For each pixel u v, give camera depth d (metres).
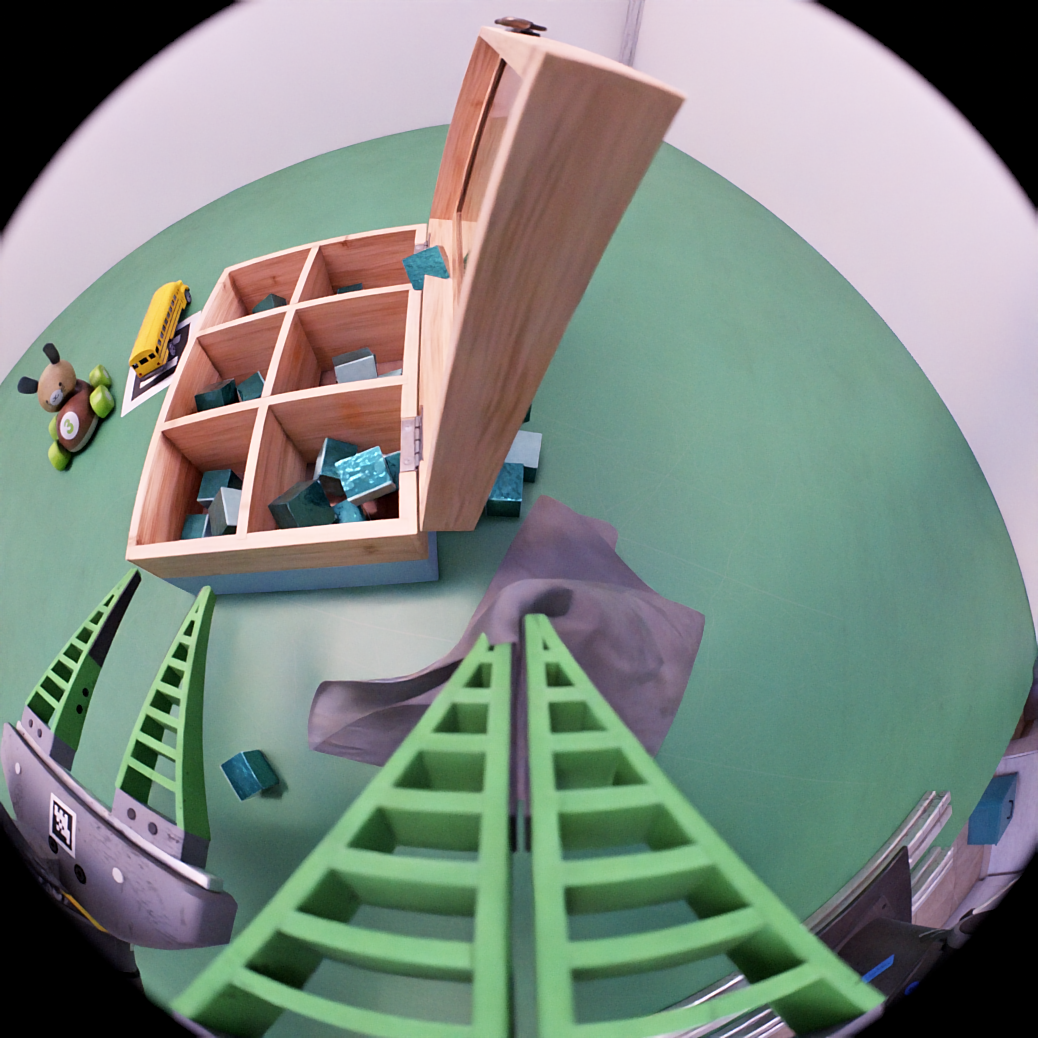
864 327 0.367
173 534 0.197
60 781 0.067
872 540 0.264
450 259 0.230
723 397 0.297
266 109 0.324
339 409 0.208
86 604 0.206
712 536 0.256
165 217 0.385
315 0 0.142
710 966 0.152
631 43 0.385
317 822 0.182
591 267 0.068
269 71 0.254
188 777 0.097
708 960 0.154
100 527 0.229
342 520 0.213
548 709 0.069
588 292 0.328
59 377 0.199
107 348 0.300
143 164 0.258
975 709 0.213
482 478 0.138
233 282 0.246
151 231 0.386
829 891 0.168
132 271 0.360
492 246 0.062
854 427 0.303
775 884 0.175
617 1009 0.139
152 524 0.177
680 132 0.491
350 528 0.172
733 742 0.212
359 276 0.280
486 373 0.093
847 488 0.279
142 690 0.194
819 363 0.327
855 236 0.353
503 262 0.066
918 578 0.256
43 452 0.249
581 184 0.052
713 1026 0.105
